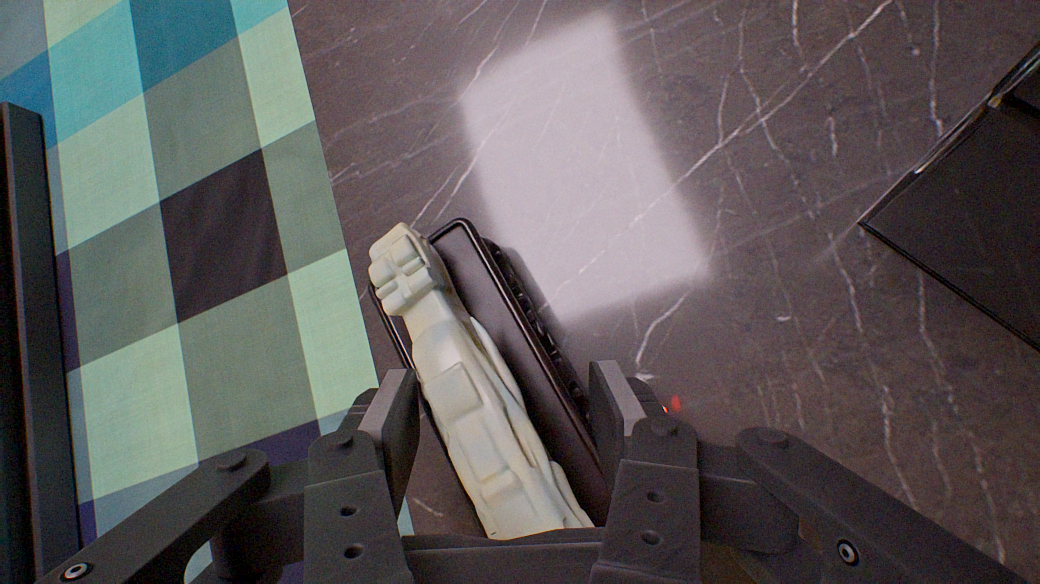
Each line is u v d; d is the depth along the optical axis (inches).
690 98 6.82
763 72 6.59
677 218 6.65
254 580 3.92
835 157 6.19
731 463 4.13
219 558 3.90
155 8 10.38
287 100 8.98
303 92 8.89
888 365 5.73
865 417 5.72
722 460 4.17
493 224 7.42
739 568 5.88
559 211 7.15
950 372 5.55
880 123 6.10
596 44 7.34
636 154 6.94
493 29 7.89
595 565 2.50
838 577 3.23
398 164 8.06
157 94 10.00
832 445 5.78
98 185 10.13
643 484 3.24
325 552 2.77
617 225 6.87
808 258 6.12
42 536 8.46
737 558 4.15
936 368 5.59
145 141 9.91
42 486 8.70
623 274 6.76
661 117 6.90
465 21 8.07
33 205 10.16
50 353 9.51
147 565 3.03
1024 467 5.25
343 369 7.86
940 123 5.91
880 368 5.75
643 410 4.68
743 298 6.28
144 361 9.11
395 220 7.93
